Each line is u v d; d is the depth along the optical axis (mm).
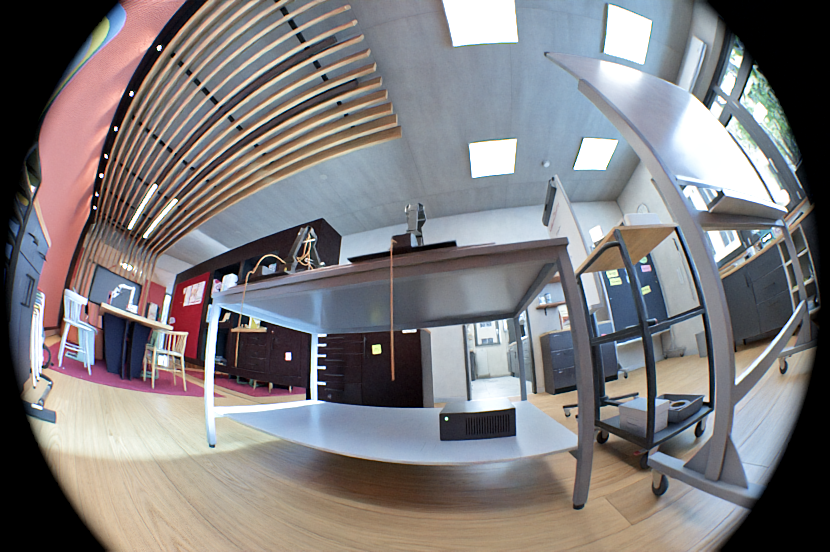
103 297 1964
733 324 679
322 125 2099
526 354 3996
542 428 709
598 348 1255
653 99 387
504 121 2112
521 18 936
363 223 4020
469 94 1827
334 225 4008
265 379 2173
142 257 3350
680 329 1782
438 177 3038
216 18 484
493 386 4225
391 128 2161
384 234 4103
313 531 367
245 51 1015
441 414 796
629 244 748
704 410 308
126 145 1037
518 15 914
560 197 1445
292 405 1371
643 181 2226
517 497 531
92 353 772
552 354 2402
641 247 766
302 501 523
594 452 669
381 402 1823
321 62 1387
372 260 803
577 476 410
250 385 2317
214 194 2409
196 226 2970
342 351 2071
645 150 336
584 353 525
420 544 354
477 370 6546
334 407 1467
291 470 757
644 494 243
